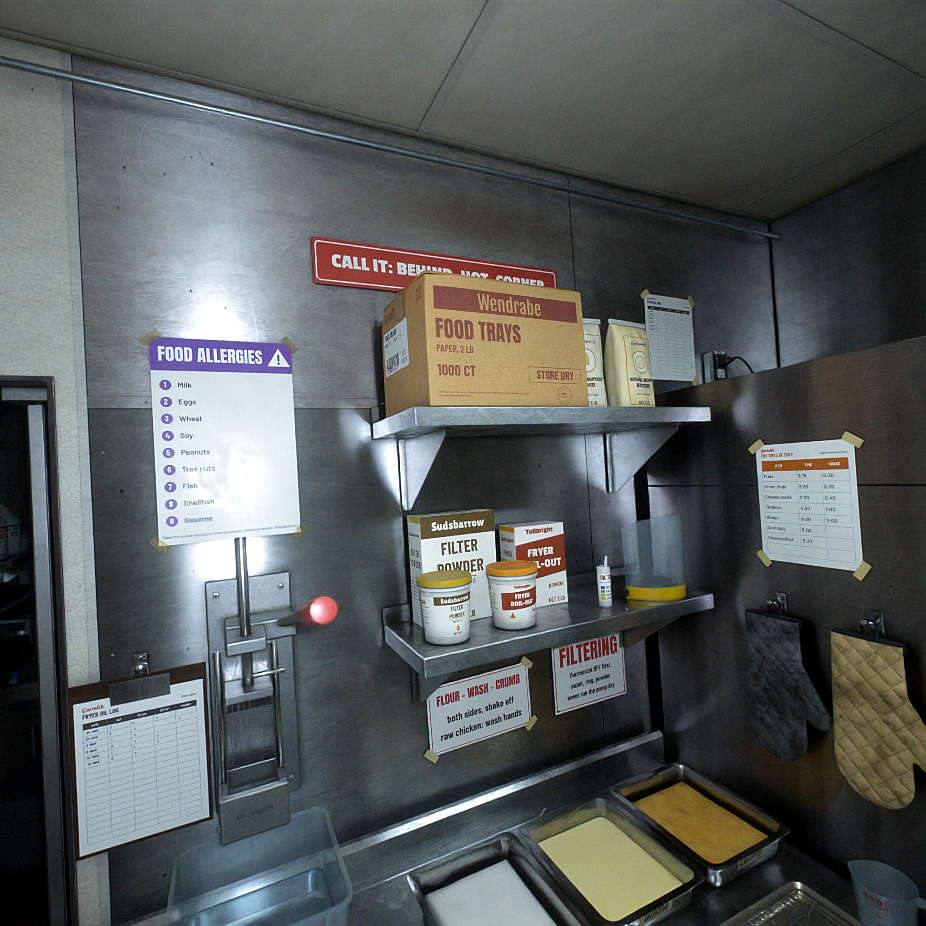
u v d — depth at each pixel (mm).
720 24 1042
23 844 2480
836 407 1087
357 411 1228
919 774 985
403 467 1263
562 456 1480
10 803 2466
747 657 1257
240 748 990
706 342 1761
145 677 990
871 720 1014
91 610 986
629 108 1273
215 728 1057
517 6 974
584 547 1501
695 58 1126
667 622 1379
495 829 1279
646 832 1167
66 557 975
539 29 1028
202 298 1095
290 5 944
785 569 1203
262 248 1152
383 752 1219
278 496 1140
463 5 965
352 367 1228
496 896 1053
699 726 1447
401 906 1083
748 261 1877
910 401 971
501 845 1172
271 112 1173
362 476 1227
